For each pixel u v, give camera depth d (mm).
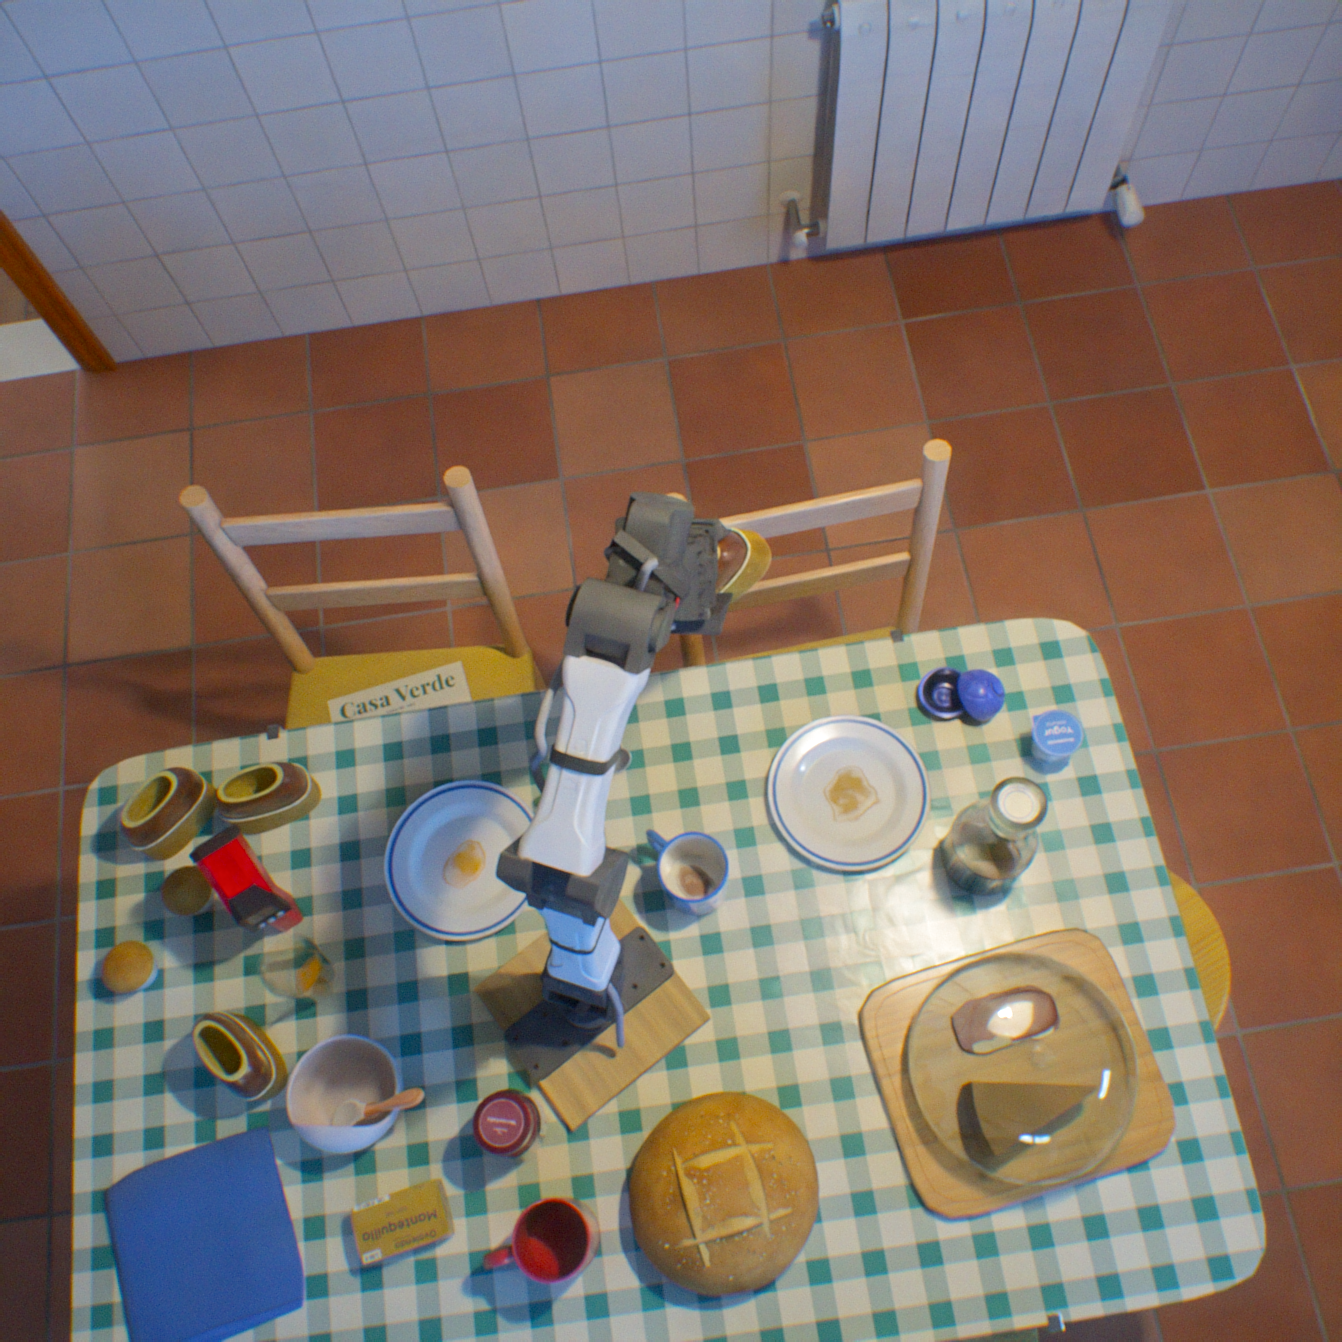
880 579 1840
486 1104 1394
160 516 2670
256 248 2566
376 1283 1424
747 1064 1489
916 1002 1487
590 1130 1471
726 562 1297
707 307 2792
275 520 1675
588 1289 1410
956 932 1531
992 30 2158
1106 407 2646
